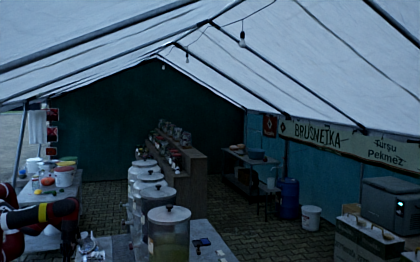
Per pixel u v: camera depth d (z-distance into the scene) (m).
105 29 1.553
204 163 4.533
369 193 3.518
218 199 6.476
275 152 7.078
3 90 2.266
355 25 2.362
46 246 4.121
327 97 4.259
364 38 2.448
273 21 2.937
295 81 4.150
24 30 0.877
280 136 6.681
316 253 4.416
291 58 3.542
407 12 1.966
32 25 0.862
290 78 4.128
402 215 3.128
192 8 2.206
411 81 2.684
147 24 2.095
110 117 7.472
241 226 5.235
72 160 5.158
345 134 4.883
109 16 1.445
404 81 2.731
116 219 5.442
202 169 4.534
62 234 1.786
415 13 1.939
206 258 2.581
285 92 4.823
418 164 3.760
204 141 8.172
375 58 2.621
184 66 7.225
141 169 2.808
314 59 3.167
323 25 2.563
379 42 2.407
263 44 3.640
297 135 6.116
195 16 2.753
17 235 2.208
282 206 5.532
